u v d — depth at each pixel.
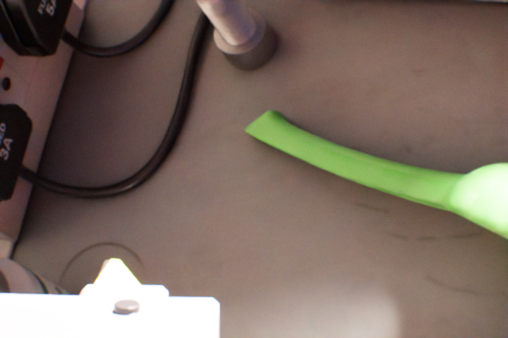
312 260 0.509
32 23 0.521
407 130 0.520
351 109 0.535
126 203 0.557
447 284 0.481
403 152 0.516
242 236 0.527
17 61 0.551
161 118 0.571
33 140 0.573
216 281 0.521
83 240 0.557
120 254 0.546
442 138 0.512
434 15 0.541
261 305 0.508
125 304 0.224
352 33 0.553
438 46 0.533
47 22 0.533
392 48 0.541
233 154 0.547
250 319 0.507
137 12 0.607
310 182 0.526
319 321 0.495
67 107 0.596
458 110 0.515
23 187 0.567
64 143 0.586
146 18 0.603
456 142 0.508
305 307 0.500
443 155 0.508
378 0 0.556
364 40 0.549
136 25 0.603
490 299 0.471
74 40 0.575
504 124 0.504
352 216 0.511
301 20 0.567
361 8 0.557
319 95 0.544
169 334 0.212
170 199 0.549
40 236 0.567
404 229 0.500
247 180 0.538
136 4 0.610
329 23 0.560
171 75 0.580
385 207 0.507
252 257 0.520
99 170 0.571
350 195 0.516
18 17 0.518
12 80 0.548
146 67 0.588
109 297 0.233
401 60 0.537
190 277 0.527
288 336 0.497
